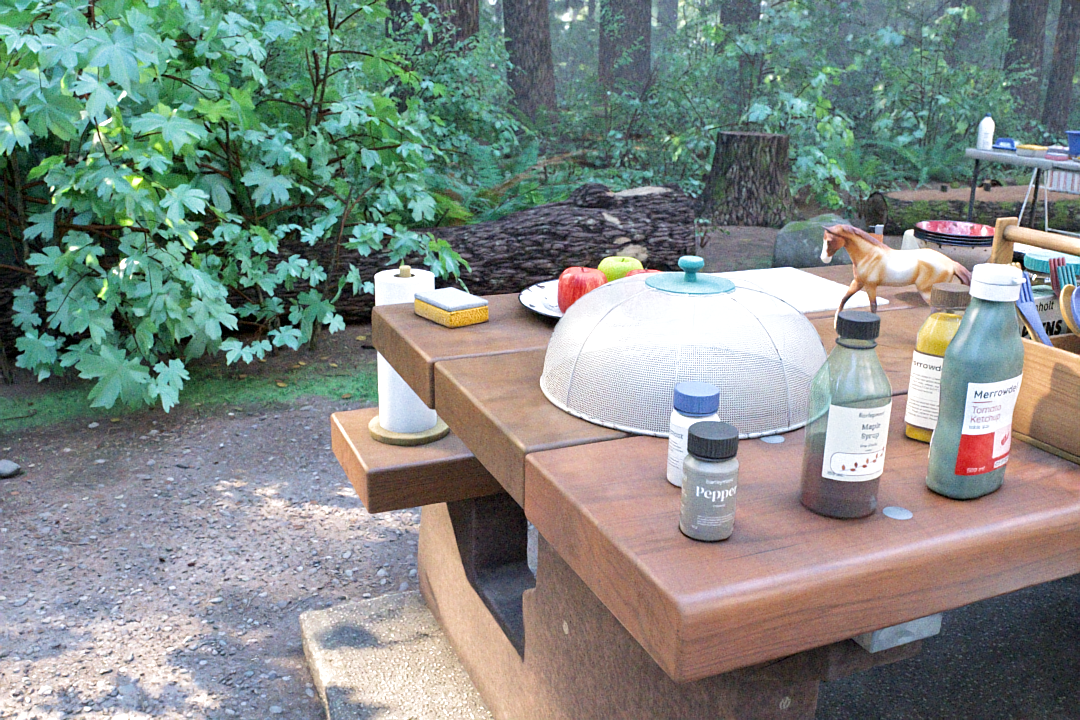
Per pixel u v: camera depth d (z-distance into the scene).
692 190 8.780
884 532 0.818
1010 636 2.103
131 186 3.161
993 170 10.379
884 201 7.087
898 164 10.634
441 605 2.078
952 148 10.417
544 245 4.849
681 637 0.716
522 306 1.502
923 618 0.862
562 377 1.188
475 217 6.268
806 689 1.067
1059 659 2.022
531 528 2.749
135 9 2.953
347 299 4.546
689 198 8.711
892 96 11.173
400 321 1.412
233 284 4.024
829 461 0.827
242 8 6.086
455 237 4.754
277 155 4.255
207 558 2.565
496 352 1.283
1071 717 1.842
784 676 0.945
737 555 0.779
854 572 0.770
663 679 1.178
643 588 0.760
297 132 4.527
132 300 3.487
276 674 2.098
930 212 7.117
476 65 7.291
